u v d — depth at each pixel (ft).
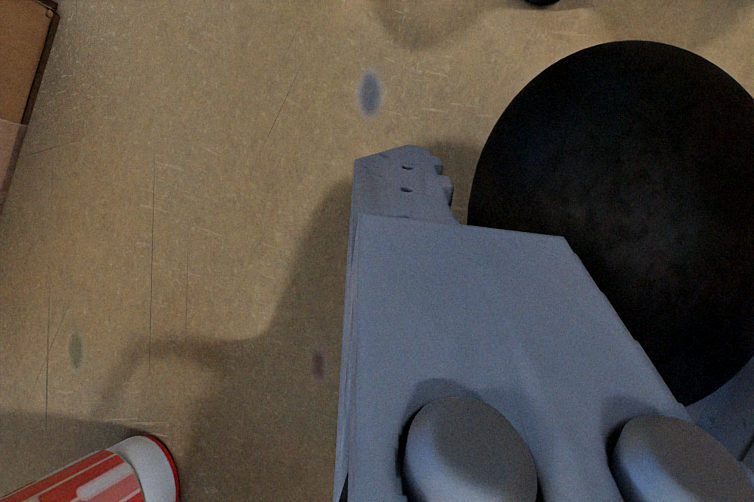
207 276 0.505
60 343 0.565
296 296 0.474
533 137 0.193
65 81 0.565
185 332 0.513
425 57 0.437
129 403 0.535
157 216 0.524
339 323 0.461
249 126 0.491
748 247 0.168
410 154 0.283
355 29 0.457
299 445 0.473
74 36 0.561
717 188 0.167
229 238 0.497
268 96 0.485
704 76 0.182
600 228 0.174
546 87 0.200
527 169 0.191
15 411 0.586
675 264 0.167
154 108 0.526
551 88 0.198
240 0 0.495
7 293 0.591
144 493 0.462
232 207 0.496
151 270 0.526
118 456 0.463
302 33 0.474
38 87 0.575
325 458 0.464
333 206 0.463
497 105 0.418
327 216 0.465
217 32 0.503
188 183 0.513
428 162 0.274
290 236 0.477
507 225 0.196
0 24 0.510
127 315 0.536
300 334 0.473
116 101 0.542
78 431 0.556
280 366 0.479
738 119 0.175
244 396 0.491
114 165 0.542
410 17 0.442
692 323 0.171
